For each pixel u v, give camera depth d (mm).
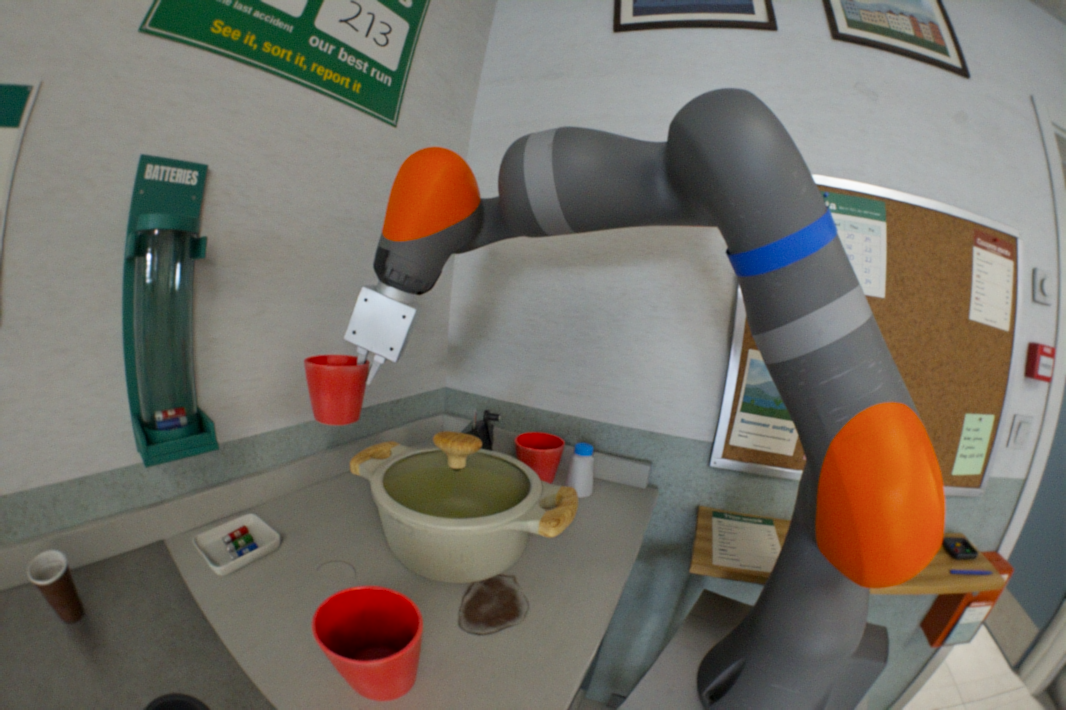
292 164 516
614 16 741
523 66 874
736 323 720
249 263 487
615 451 869
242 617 280
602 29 775
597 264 850
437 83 786
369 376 544
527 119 885
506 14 878
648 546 853
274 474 551
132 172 259
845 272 281
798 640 297
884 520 223
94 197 213
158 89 246
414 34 660
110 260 261
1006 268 423
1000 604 660
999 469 456
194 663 182
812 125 616
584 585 483
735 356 726
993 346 460
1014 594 593
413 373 922
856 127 571
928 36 403
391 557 487
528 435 850
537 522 441
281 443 583
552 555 552
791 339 310
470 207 490
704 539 654
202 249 346
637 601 874
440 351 1011
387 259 474
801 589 339
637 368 834
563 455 884
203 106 328
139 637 162
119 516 265
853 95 557
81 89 128
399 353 524
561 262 884
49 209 149
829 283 281
